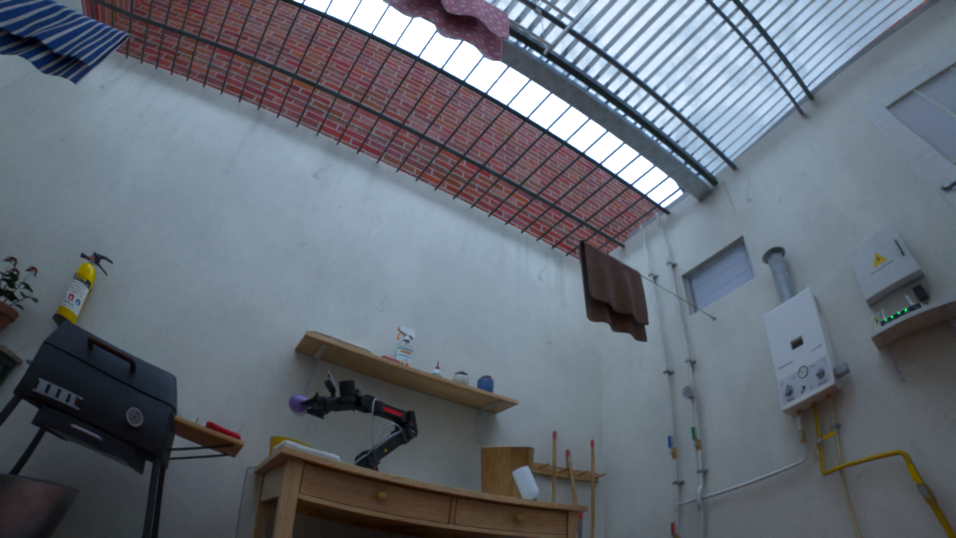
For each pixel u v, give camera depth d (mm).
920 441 1153
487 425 2418
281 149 2555
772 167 2345
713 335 2394
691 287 2746
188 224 2017
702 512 1899
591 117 2447
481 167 2896
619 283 1989
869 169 1661
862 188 1689
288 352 2029
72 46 1041
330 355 2049
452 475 2162
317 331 1960
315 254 2359
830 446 1463
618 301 1938
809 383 1601
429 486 1428
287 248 2282
